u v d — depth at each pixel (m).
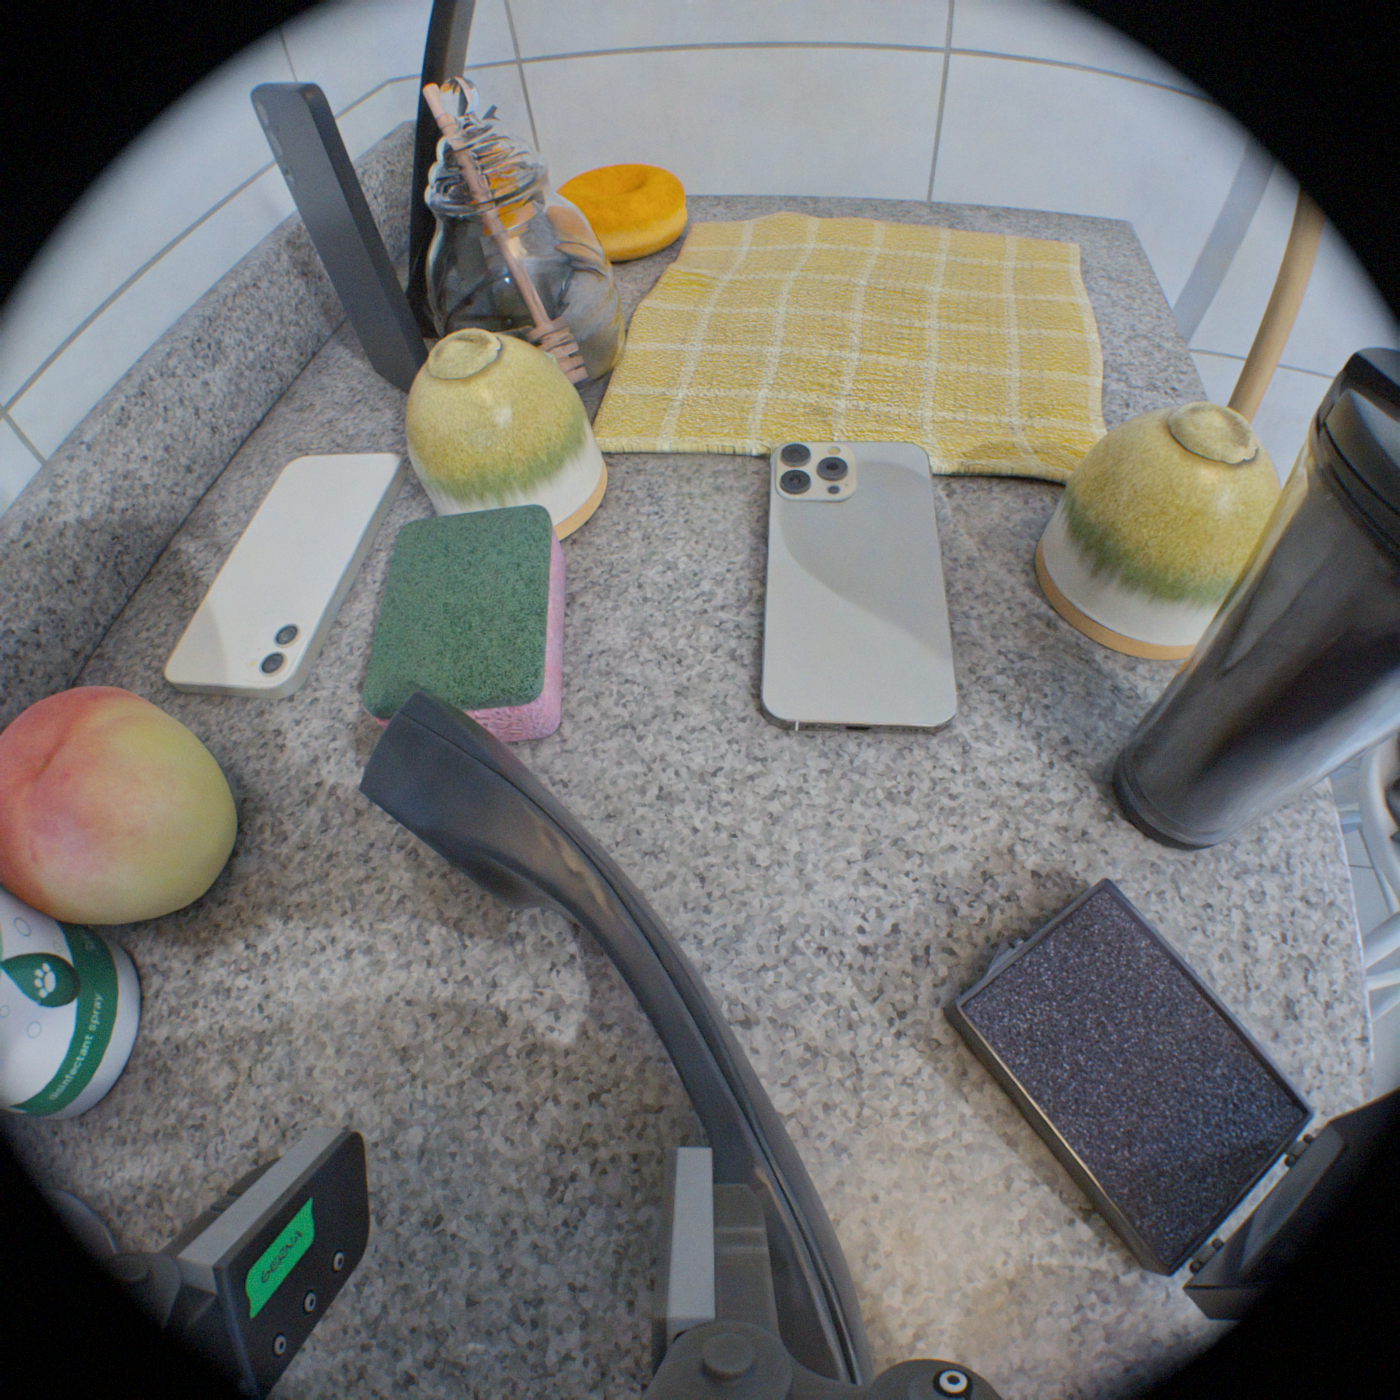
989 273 0.406
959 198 0.472
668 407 0.353
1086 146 0.420
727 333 0.387
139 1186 0.190
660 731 0.261
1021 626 0.272
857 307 0.393
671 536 0.313
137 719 0.211
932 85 0.412
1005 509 0.306
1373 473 0.107
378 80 0.448
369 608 0.306
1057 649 0.266
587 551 0.312
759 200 0.489
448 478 0.281
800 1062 0.200
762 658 0.264
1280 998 0.194
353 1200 0.099
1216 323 0.498
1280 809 0.224
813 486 0.301
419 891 0.236
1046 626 0.271
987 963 0.209
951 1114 0.189
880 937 0.216
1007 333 0.370
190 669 0.287
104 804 0.189
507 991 0.217
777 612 0.273
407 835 0.248
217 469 0.367
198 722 0.282
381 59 0.443
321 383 0.409
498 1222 0.184
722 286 0.414
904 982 0.209
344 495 0.336
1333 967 0.196
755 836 0.237
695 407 0.352
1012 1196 0.177
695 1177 0.092
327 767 0.265
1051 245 0.418
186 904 0.222
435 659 0.247
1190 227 0.444
